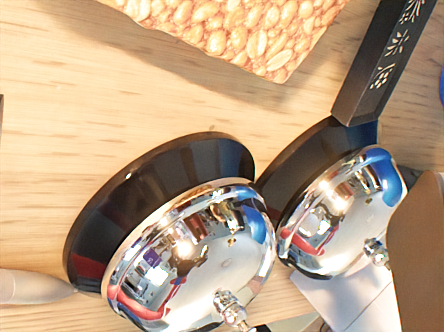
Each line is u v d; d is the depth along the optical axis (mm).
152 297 227
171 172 233
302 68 248
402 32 250
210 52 195
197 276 222
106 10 185
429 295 114
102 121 214
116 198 233
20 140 202
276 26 200
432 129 349
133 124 222
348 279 348
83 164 223
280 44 206
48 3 175
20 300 235
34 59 185
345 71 264
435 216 117
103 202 233
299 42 211
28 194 220
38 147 208
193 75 220
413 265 122
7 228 226
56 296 247
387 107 304
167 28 180
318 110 273
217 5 183
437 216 117
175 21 179
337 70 261
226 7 185
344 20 242
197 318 233
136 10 170
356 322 338
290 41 208
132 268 230
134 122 222
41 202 226
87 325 297
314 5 203
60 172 220
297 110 265
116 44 195
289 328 1333
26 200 221
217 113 240
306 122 275
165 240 225
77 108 205
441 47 294
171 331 237
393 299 324
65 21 181
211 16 184
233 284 229
